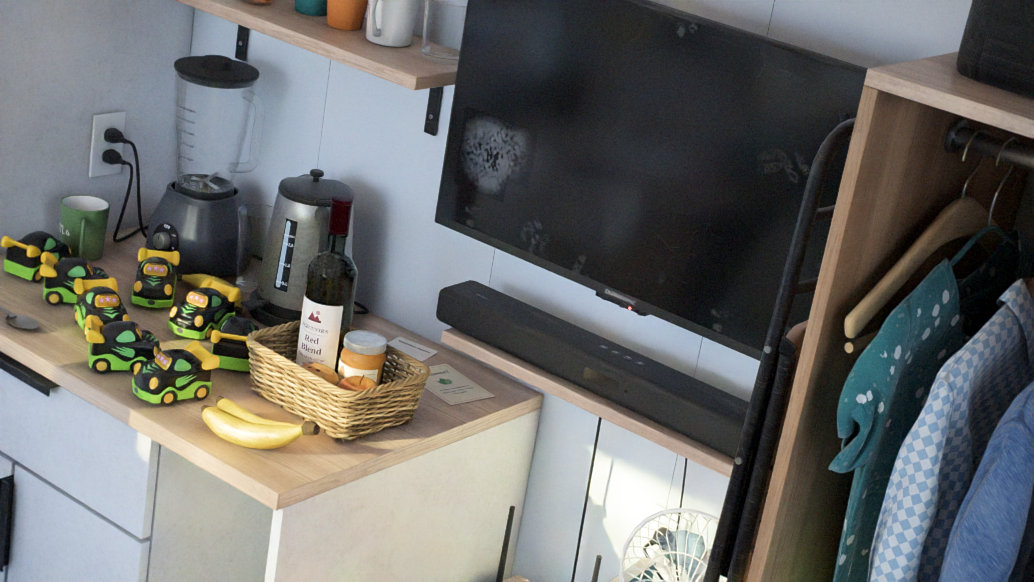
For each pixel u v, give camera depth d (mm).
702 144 2428
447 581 2851
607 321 2778
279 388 2730
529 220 2640
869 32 2411
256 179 3208
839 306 1983
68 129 3091
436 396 2809
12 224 3067
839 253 1935
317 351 2710
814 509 2131
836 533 2214
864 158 1900
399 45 2803
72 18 3014
